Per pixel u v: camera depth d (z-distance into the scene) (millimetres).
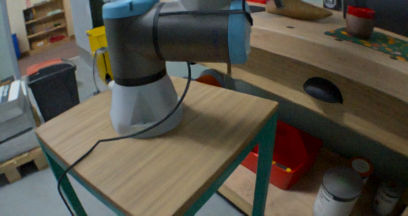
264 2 861
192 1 321
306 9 591
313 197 904
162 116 410
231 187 994
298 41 473
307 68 541
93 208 1197
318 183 964
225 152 372
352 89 466
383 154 945
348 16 462
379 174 984
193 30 324
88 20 2537
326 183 759
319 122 1202
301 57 481
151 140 405
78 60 3434
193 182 323
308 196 912
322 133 1206
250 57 670
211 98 516
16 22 3937
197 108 485
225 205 1214
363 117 463
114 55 371
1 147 1229
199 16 320
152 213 280
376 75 364
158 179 330
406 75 316
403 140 395
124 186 319
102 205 1219
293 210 864
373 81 372
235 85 1618
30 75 1639
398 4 505
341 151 1140
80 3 2625
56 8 4397
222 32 316
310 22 593
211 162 355
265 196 603
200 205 330
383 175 966
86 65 3188
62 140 410
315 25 564
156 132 413
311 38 456
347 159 1122
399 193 703
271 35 520
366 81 384
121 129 412
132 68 374
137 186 319
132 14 336
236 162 391
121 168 349
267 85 657
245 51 332
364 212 793
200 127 431
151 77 392
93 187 325
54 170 477
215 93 534
